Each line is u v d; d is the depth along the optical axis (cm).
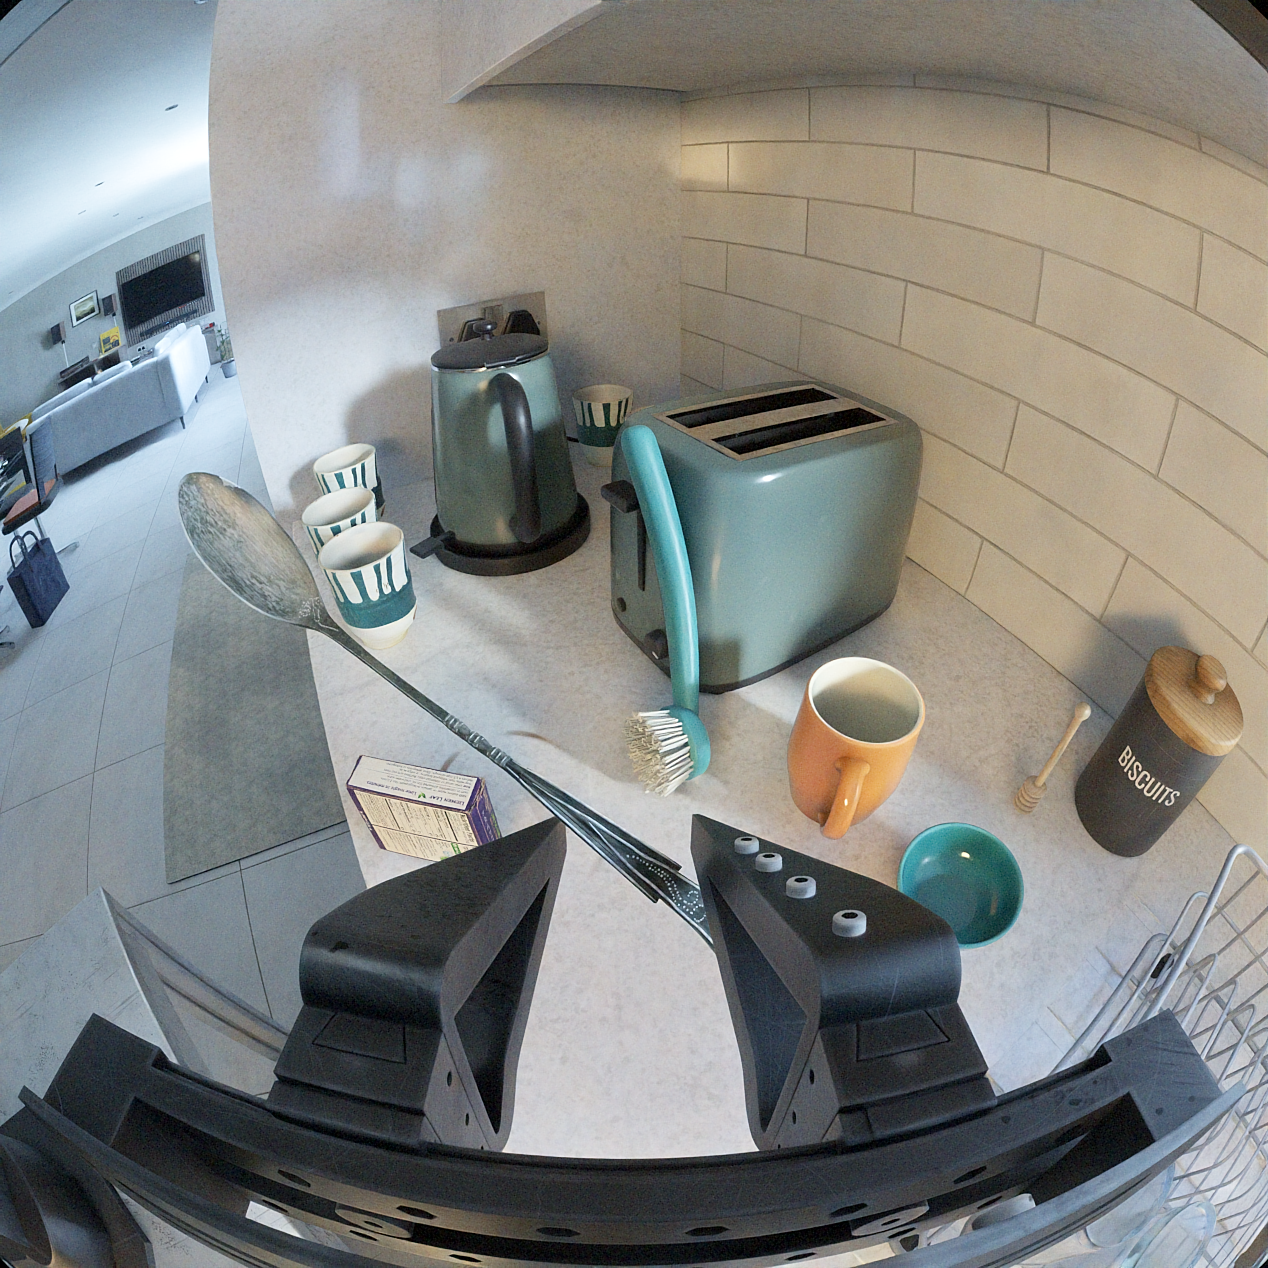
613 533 51.0
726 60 42.7
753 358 76.6
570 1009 31.5
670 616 41.9
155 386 372.4
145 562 246.6
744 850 10.6
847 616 52.9
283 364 62.7
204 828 137.0
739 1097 27.0
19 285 339.3
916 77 35.2
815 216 56.5
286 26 32.7
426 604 60.5
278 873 130.1
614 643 55.7
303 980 6.1
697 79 53.1
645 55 42.0
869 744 34.1
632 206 72.0
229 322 55.5
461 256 66.2
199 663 188.0
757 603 45.0
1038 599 51.5
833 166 50.5
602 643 55.7
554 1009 31.5
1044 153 30.1
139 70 83.6
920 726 35.0
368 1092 5.0
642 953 34.3
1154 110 16.7
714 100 58.5
